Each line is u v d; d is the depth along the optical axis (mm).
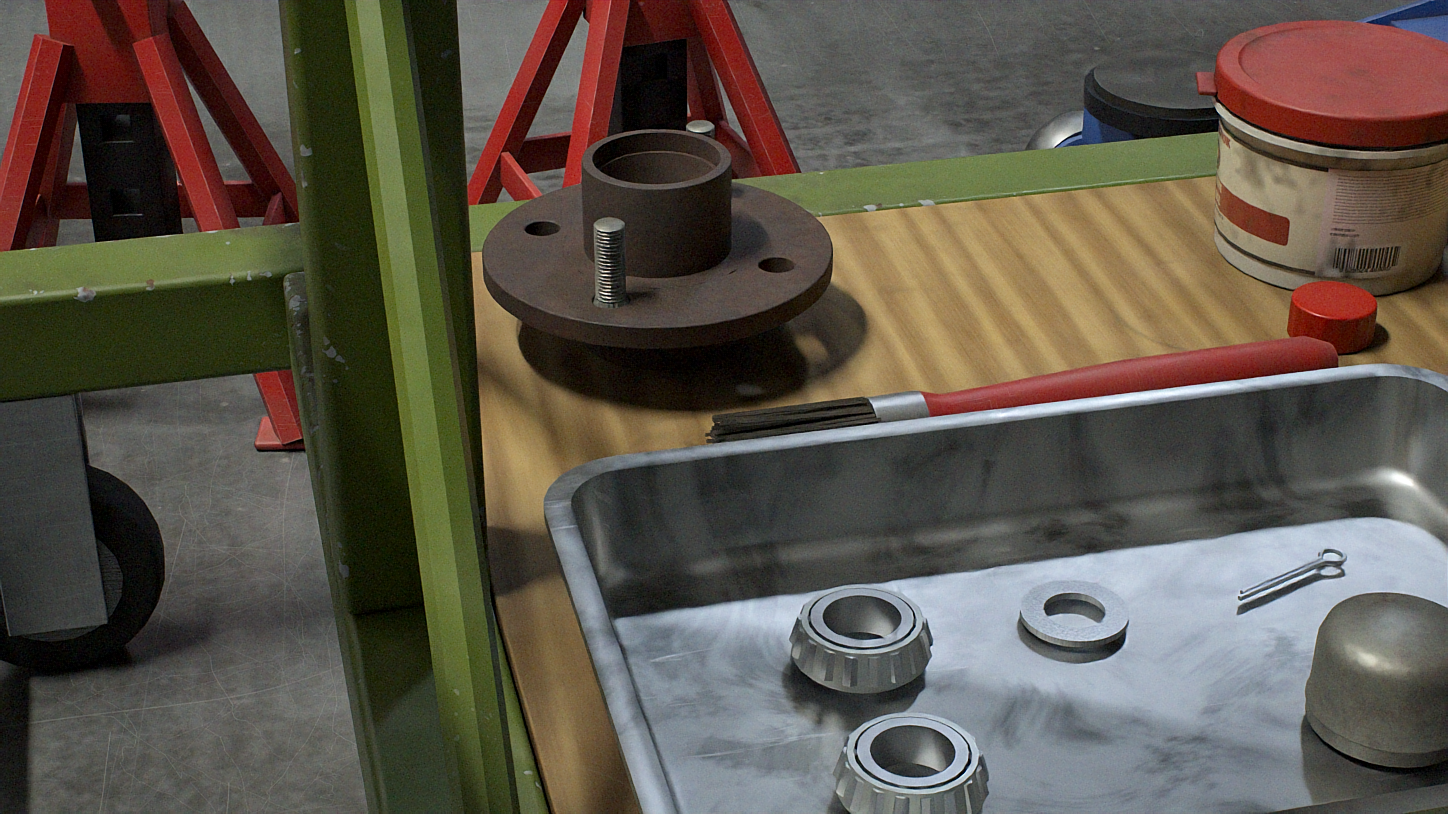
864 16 1864
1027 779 724
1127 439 849
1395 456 872
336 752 1059
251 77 1752
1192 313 994
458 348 760
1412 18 1496
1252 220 1008
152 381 1038
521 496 867
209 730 1073
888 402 880
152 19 1247
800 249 954
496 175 1439
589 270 937
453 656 641
